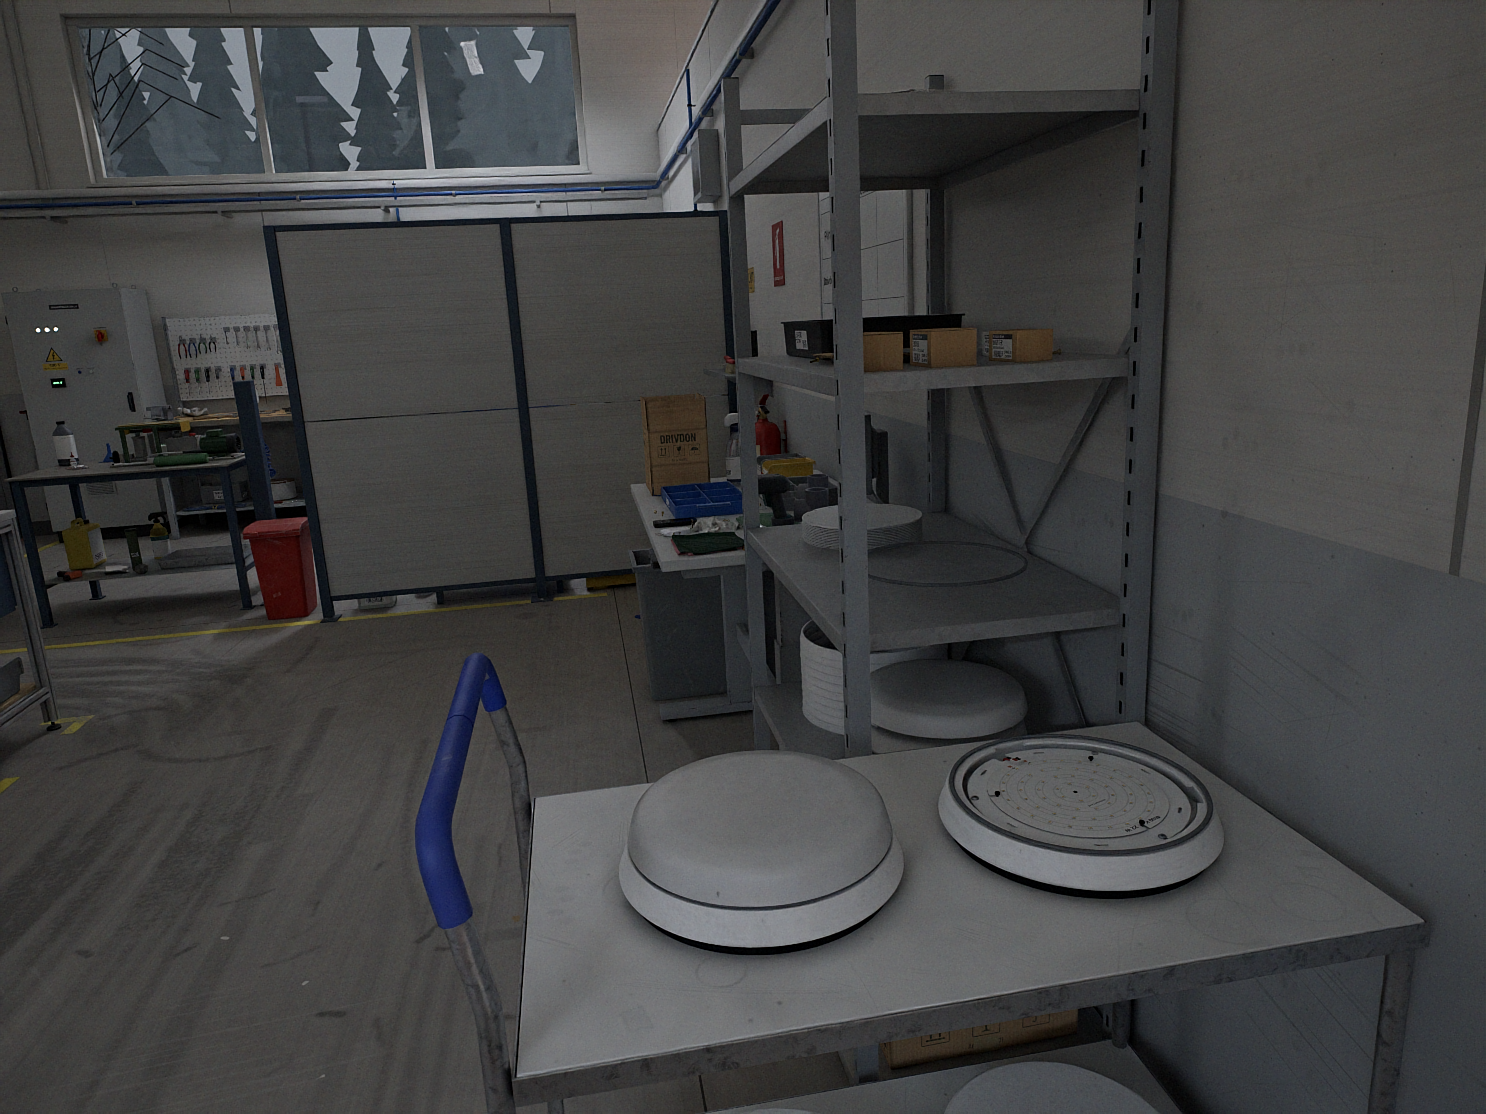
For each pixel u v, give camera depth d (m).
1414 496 1.049
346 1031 2.079
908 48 2.385
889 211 2.590
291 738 3.627
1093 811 1.170
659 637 3.736
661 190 8.193
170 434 7.900
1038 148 1.736
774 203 4.001
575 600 5.256
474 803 3.054
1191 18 1.340
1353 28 1.074
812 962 0.996
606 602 5.188
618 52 7.906
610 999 0.957
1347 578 1.151
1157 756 1.282
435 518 5.148
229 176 7.689
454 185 7.871
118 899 2.623
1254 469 1.294
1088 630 1.765
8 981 2.304
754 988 0.962
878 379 1.419
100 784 3.325
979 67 2.006
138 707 4.020
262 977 2.270
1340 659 1.173
